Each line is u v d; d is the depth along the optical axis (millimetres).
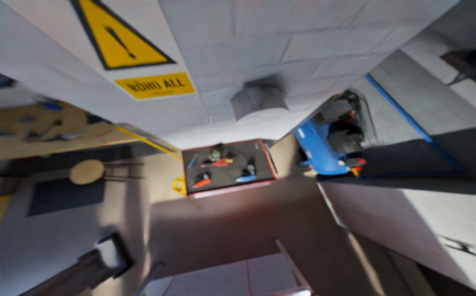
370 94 1228
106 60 253
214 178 908
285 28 250
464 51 630
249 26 236
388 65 1054
